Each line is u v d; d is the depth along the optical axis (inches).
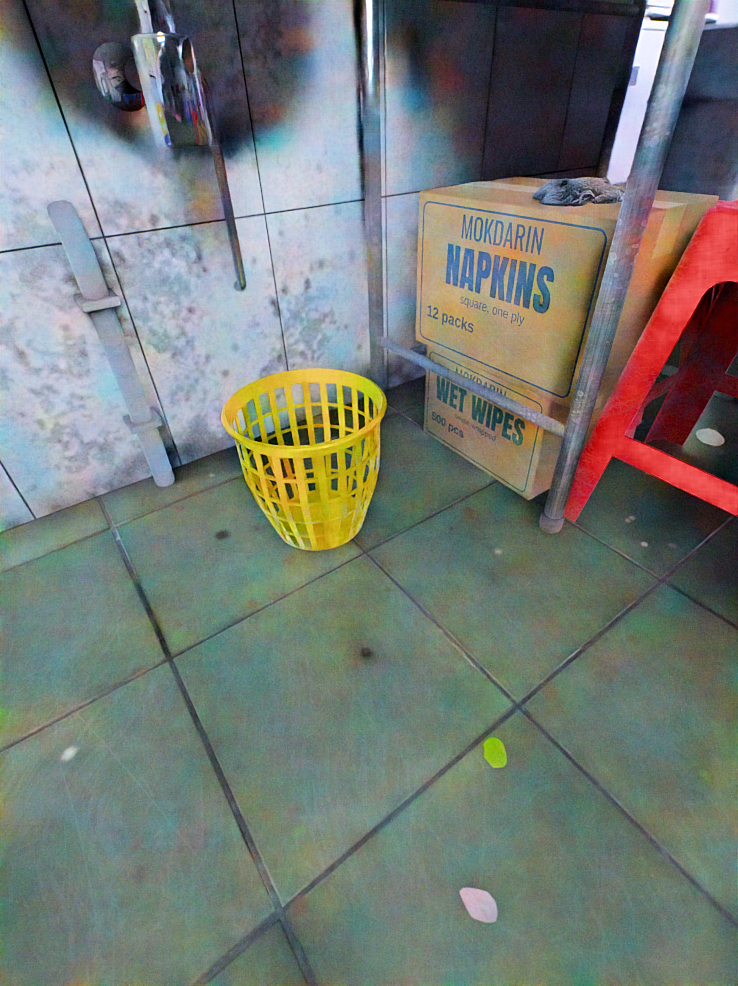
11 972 15.27
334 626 25.04
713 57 74.06
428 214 29.66
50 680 23.09
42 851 17.75
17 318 26.40
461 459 36.32
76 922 16.16
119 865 17.35
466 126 36.78
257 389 28.24
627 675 22.49
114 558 29.27
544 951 15.30
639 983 14.69
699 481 24.05
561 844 17.48
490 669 22.92
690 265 21.75
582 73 40.77
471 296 29.47
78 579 28.03
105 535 30.88
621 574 27.21
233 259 30.64
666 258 24.96
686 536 29.40
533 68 37.76
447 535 30.04
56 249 25.95
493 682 22.52
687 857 17.08
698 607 25.34
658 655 23.25
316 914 16.15
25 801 19.05
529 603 25.84
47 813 18.71
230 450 38.06
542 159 42.81
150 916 16.23
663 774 19.18
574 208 23.46
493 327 29.05
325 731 20.87
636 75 113.95
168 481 34.60
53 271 26.33
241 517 31.88
